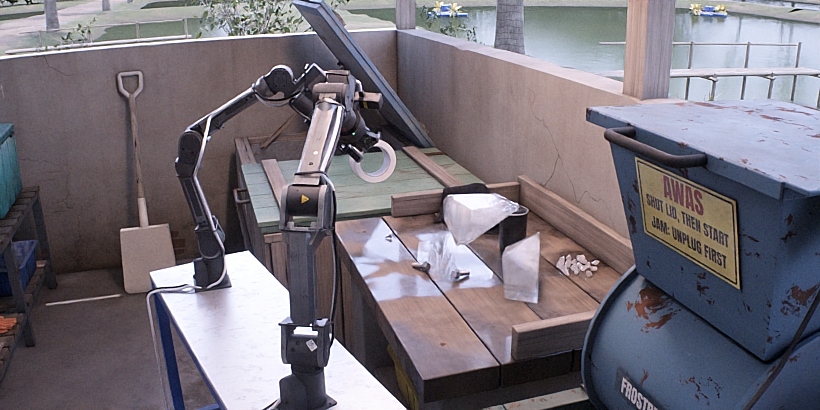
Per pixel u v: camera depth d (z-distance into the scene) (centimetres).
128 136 346.5
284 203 124.5
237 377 142.5
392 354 198.0
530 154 236.3
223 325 163.6
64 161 340.3
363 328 210.0
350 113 148.9
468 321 154.8
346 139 155.1
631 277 105.3
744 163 69.4
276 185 250.6
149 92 342.5
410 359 140.6
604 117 92.7
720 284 83.0
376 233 205.9
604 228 183.3
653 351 94.8
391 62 376.3
